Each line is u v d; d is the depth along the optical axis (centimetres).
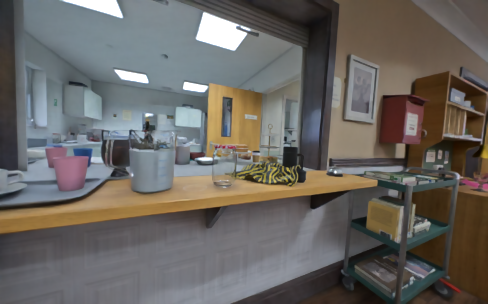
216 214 62.9
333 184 72.7
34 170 72.5
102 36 231.0
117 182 60.0
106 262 65.1
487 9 158.3
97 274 64.1
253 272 94.3
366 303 109.4
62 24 209.3
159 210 44.1
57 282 59.4
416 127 130.8
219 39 218.7
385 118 133.3
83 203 40.7
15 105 62.0
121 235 66.5
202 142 488.4
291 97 348.2
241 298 92.2
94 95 364.7
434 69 169.3
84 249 61.9
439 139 136.0
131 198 45.4
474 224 119.6
